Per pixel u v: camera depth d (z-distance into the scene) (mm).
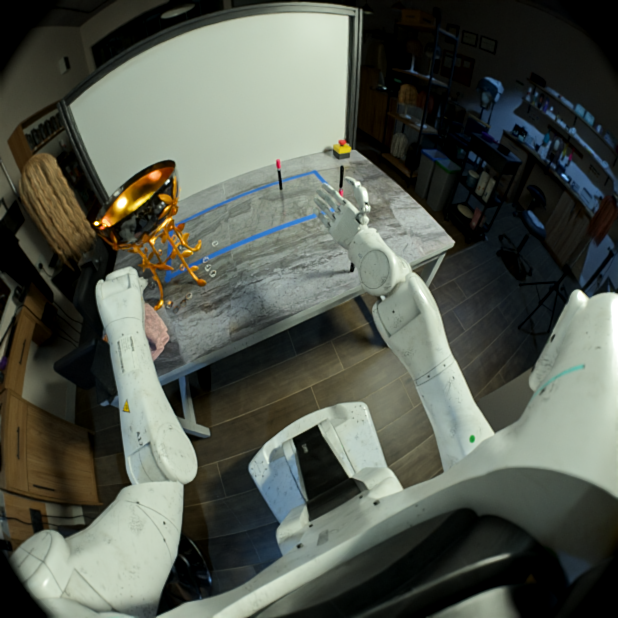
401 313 338
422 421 1131
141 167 683
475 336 1370
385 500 142
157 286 642
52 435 604
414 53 1344
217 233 748
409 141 2648
